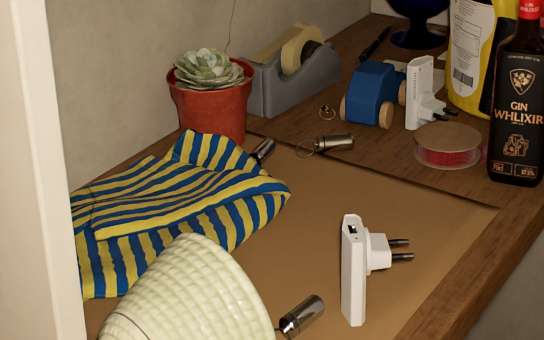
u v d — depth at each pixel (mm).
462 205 824
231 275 552
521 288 1325
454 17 995
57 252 487
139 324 535
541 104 810
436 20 1272
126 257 752
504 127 832
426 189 854
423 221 802
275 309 697
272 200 810
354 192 856
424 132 920
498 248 758
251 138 973
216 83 911
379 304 696
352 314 669
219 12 1033
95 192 875
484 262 741
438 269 734
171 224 793
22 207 482
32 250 490
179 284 548
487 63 959
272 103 1007
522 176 840
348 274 662
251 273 743
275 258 761
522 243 791
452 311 684
